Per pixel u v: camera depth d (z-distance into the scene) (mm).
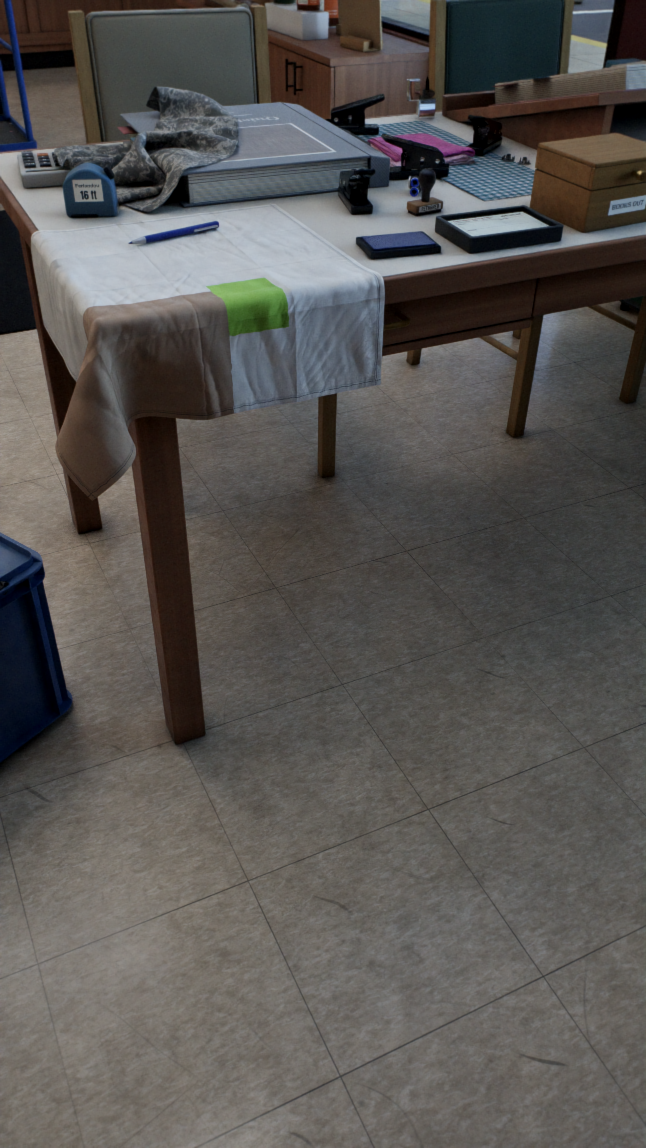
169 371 1113
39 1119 1100
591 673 1713
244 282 1156
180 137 1436
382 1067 1155
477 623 1818
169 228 1311
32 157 1519
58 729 1583
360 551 1995
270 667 1711
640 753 1564
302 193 1445
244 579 1913
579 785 1508
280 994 1226
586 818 1457
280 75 4516
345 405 2511
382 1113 1113
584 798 1488
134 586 1889
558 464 2291
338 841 1416
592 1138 1095
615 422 2464
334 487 2191
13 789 1482
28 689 1523
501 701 1653
